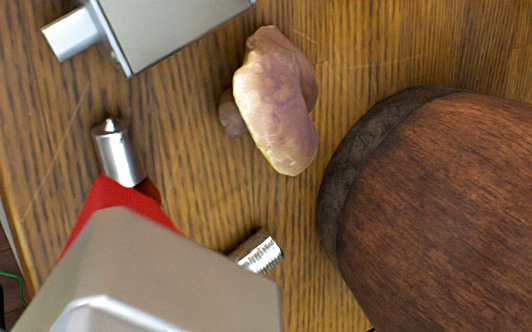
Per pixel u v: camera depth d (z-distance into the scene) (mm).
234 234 303
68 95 231
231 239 303
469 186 246
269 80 230
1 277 1098
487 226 236
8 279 1106
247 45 238
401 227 259
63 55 207
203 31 214
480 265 233
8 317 1140
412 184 262
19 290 1128
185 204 280
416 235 253
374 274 272
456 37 323
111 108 242
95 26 208
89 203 76
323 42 280
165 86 250
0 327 570
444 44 320
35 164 236
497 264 229
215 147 275
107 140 230
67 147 240
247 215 302
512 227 231
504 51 347
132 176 239
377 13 289
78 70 229
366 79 303
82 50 226
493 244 232
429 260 247
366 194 281
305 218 323
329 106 298
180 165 270
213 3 212
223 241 301
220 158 279
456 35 322
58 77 226
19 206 240
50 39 202
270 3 258
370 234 273
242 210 299
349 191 293
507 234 231
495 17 332
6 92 219
